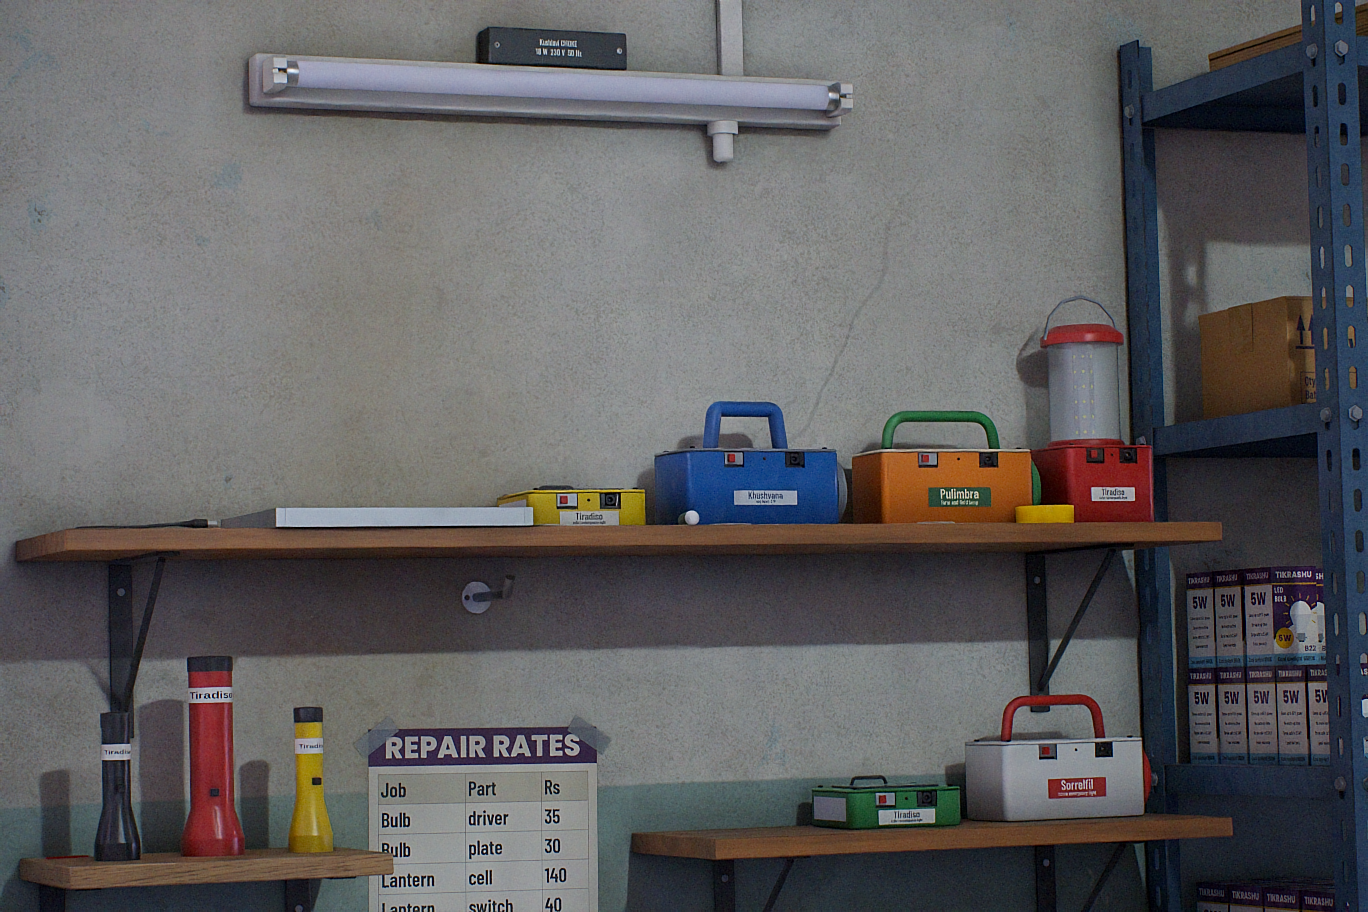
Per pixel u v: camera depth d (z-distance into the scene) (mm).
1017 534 3456
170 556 3173
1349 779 3365
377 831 3413
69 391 3329
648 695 3531
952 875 3646
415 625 3443
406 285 3465
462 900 3440
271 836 3373
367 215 3455
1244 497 3813
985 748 3565
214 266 3392
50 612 3307
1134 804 3595
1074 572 3727
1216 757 3675
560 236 3531
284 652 3391
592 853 3496
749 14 3629
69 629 3313
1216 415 3686
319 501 3415
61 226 3338
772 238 3620
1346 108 3414
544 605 3496
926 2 3709
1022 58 3748
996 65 3735
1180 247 3805
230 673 3249
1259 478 3822
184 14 3399
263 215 3414
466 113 3491
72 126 3349
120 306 3354
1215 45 3841
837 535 3382
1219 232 3825
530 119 3528
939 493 3542
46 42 3345
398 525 3206
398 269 3463
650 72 3550
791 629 3597
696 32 3605
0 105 3324
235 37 3417
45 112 3340
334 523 3181
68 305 3335
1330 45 3412
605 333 3542
